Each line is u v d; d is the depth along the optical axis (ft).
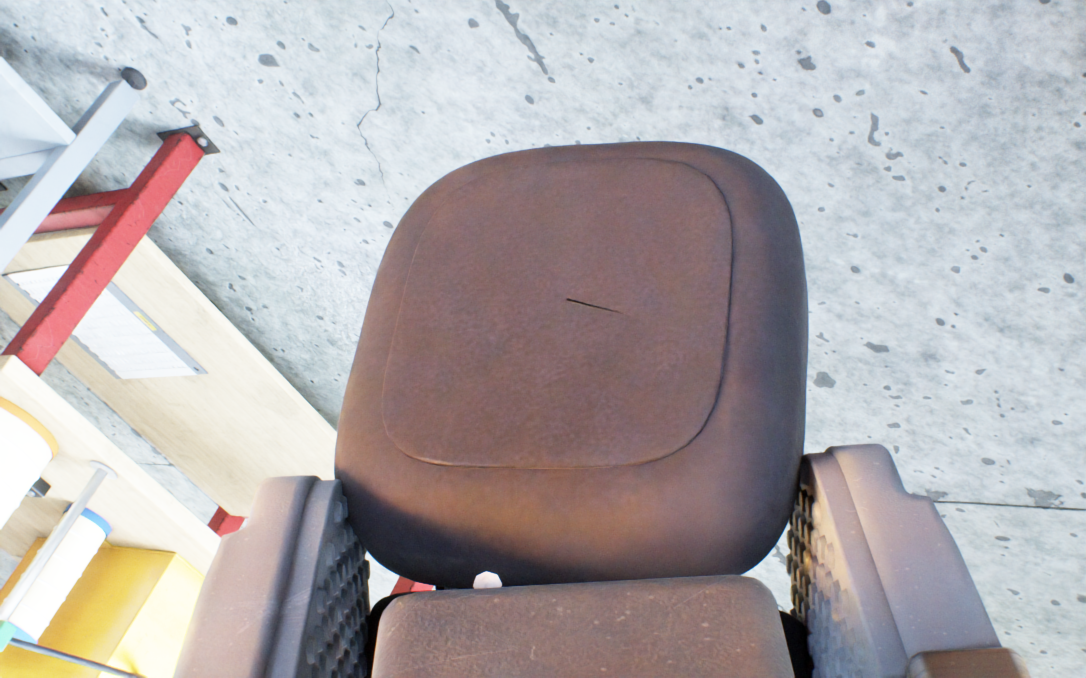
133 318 8.280
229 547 0.546
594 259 0.620
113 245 7.176
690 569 0.564
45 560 6.837
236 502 10.083
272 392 8.341
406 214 0.675
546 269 0.623
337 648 0.556
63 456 7.236
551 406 0.579
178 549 7.695
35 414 6.903
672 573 0.566
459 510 0.569
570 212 0.640
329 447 8.641
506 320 0.611
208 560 7.634
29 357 6.806
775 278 0.602
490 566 0.580
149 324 8.249
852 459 0.572
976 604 0.492
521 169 0.663
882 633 0.484
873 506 0.542
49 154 7.136
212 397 8.762
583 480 0.557
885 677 0.468
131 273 7.847
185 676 0.482
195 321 8.001
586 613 0.356
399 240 0.661
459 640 0.350
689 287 0.599
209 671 0.483
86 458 7.115
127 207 7.259
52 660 7.675
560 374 0.587
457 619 0.357
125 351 8.720
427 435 0.585
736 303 0.591
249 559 0.536
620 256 0.618
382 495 0.581
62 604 7.992
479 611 0.359
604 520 0.553
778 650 0.344
